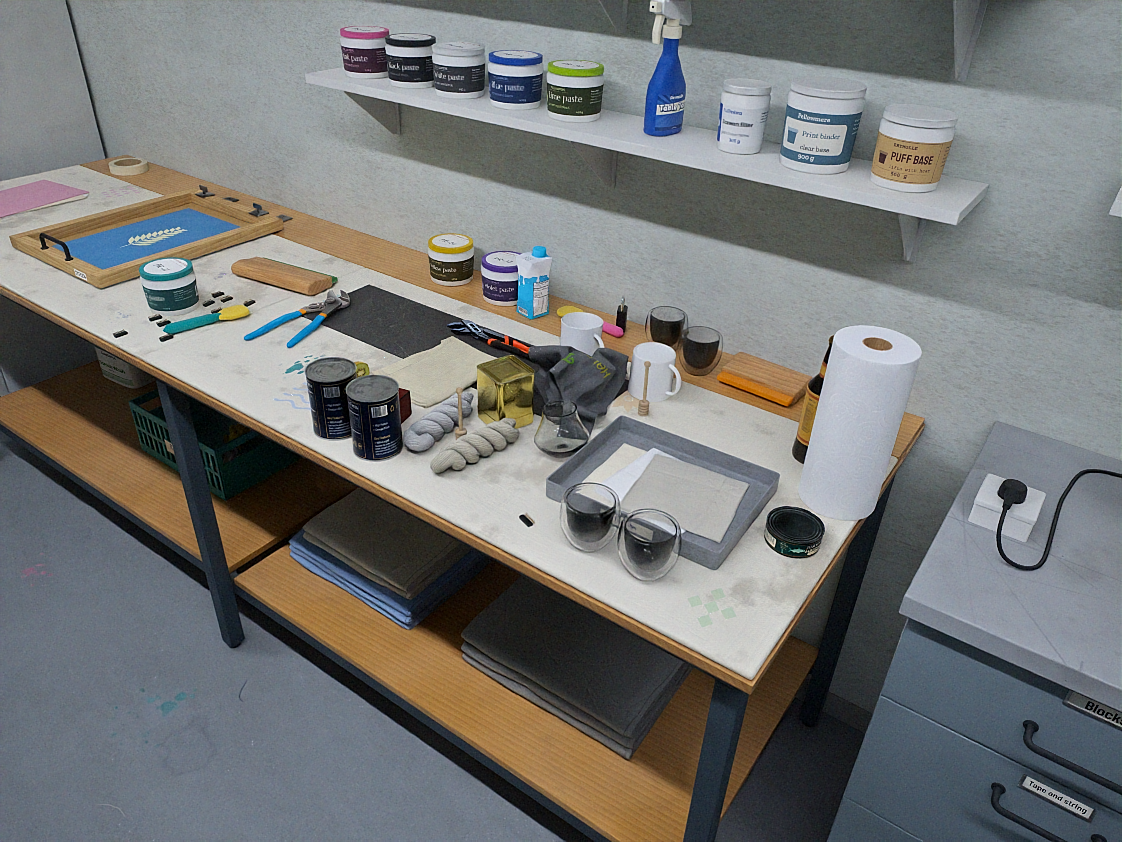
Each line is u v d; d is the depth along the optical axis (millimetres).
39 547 2451
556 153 1826
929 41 1323
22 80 2625
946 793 1252
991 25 1267
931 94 1353
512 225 1986
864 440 1235
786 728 2013
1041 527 1255
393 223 2223
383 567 1944
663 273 1796
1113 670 1026
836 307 1601
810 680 1945
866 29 1368
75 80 2749
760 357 1745
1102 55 1204
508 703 1779
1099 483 1356
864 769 1328
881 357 1181
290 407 1537
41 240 2023
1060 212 1318
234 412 1540
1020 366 1451
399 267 2104
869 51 1380
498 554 1247
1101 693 1019
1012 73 1277
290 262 2105
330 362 1448
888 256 1503
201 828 1752
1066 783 1124
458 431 1443
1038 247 1357
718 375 1661
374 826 1769
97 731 1939
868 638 1889
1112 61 1201
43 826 1743
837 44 1404
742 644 1093
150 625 2215
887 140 1283
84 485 2410
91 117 2829
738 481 1384
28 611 2241
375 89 1798
